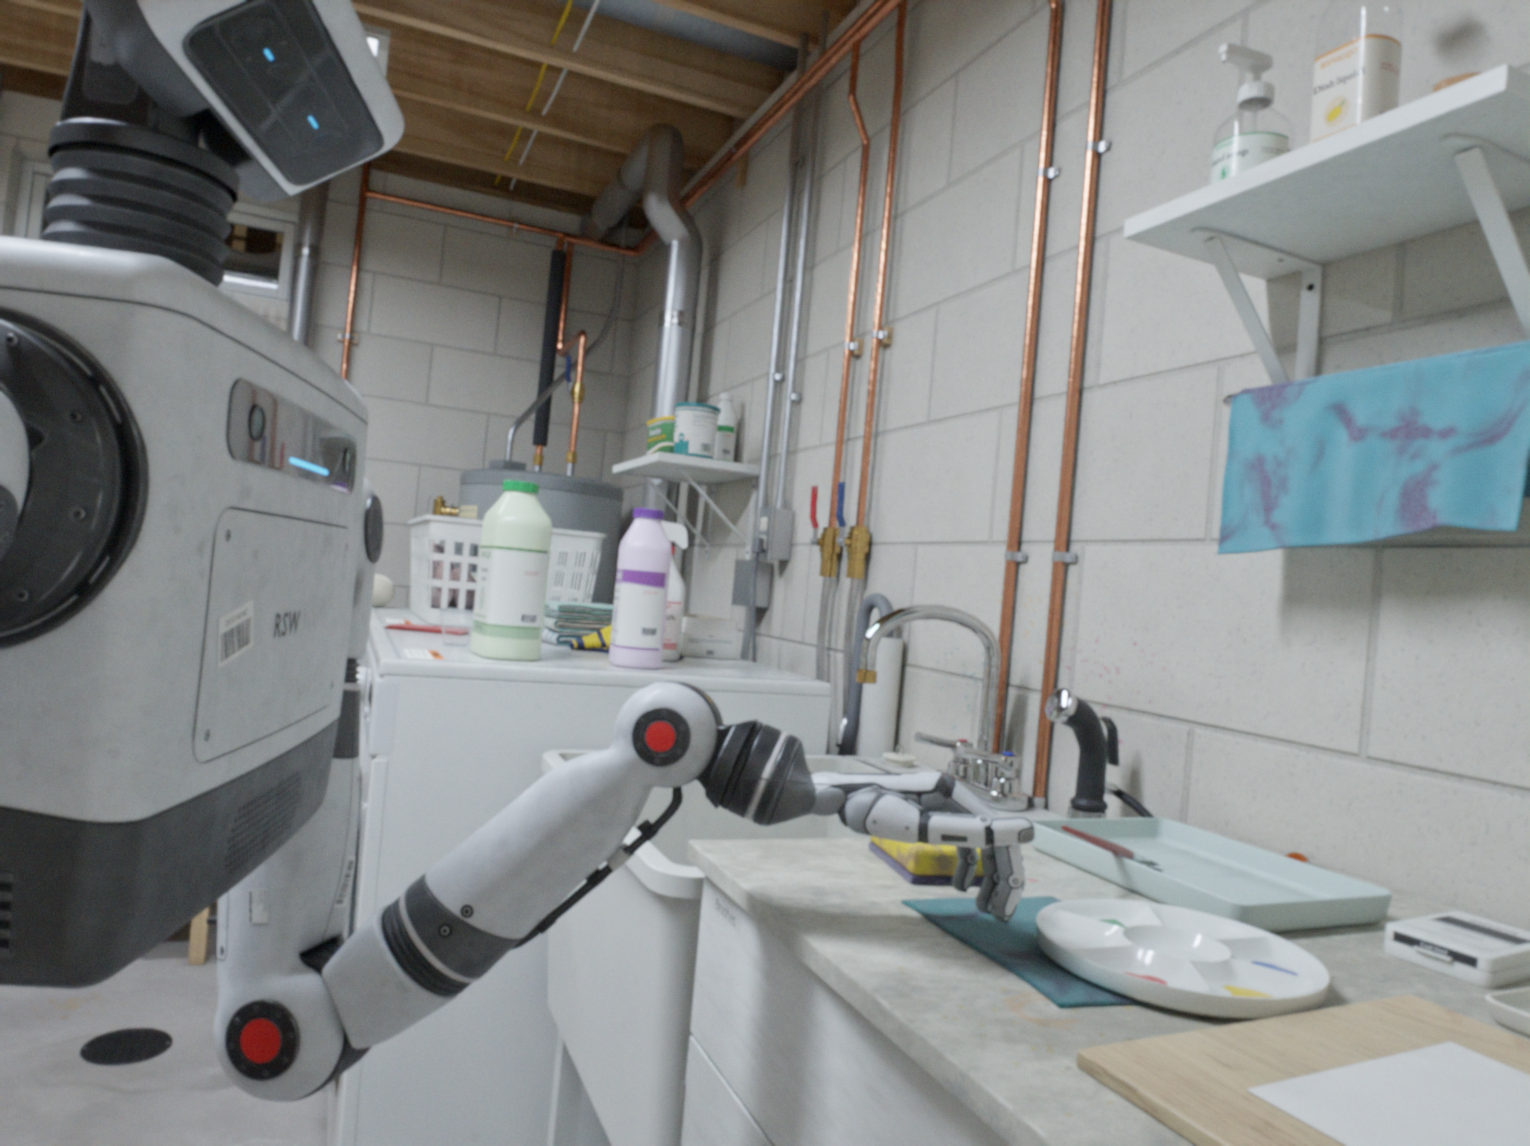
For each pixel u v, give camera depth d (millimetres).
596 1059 1084
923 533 1639
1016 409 1438
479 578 1532
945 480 1593
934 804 603
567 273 3401
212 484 376
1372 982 614
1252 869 860
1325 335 980
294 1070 602
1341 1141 394
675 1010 880
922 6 1802
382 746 1330
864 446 1792
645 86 2574
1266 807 994
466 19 2384
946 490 1588
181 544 356
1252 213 885
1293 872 825
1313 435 896
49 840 332
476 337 3327
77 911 335
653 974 897
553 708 1419
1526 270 738
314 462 488
